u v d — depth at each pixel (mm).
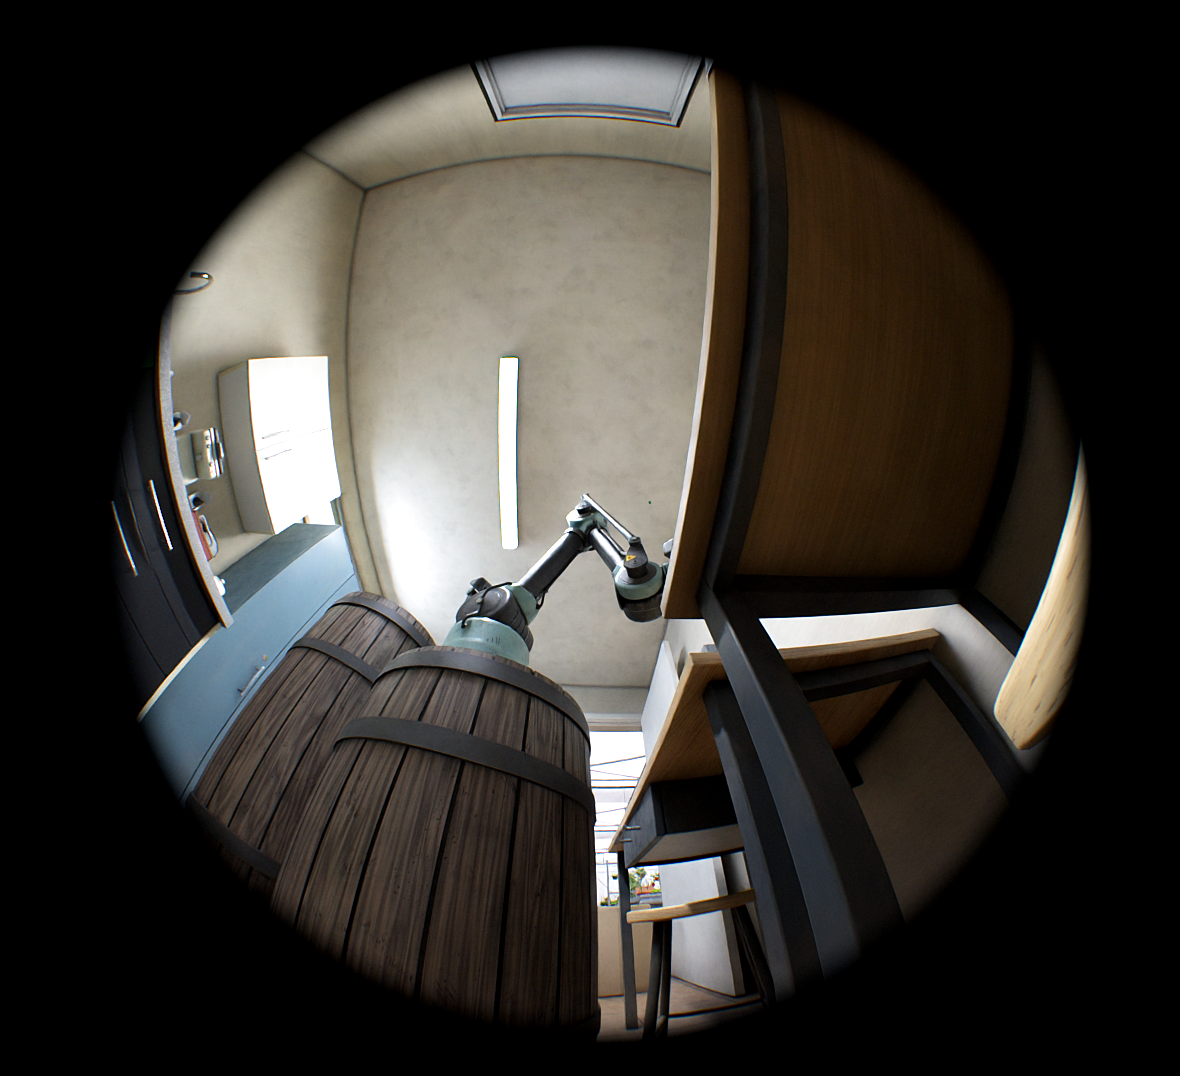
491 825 212
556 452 2007
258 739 278
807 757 142
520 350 1715
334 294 1271
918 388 234
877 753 508
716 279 208
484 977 86
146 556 288
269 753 274
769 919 134
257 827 172
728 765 298
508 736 306
